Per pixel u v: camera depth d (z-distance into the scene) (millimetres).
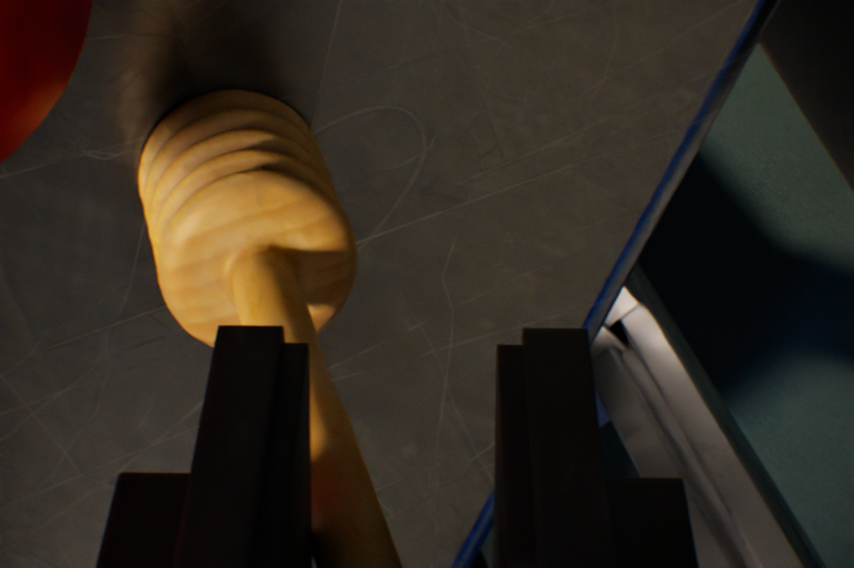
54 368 284
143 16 268
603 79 281
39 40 217
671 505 188
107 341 284
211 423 182
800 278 1288
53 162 274
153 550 182
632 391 1075
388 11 273
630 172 287
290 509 176
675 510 187
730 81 285
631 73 282
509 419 186
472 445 299
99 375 286
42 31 217
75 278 280
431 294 289
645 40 280
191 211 251
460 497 302
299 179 253
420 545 304
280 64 273
